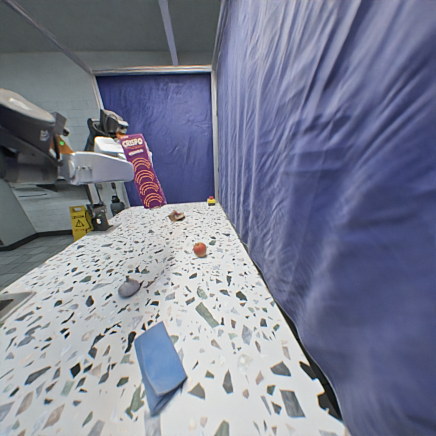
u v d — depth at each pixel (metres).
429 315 0.117
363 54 0.157
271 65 0.330
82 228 2.119
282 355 0.277
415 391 0.123
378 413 0.153
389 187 0.141
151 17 1.279
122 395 0.236
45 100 1.729
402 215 0.136
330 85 0.195
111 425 0.207
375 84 0.149
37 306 0.403
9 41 1.387
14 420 0.211
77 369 0.270
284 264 0.336
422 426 0.120
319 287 0.241
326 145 0.212
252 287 0.434
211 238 0.730
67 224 2.364
